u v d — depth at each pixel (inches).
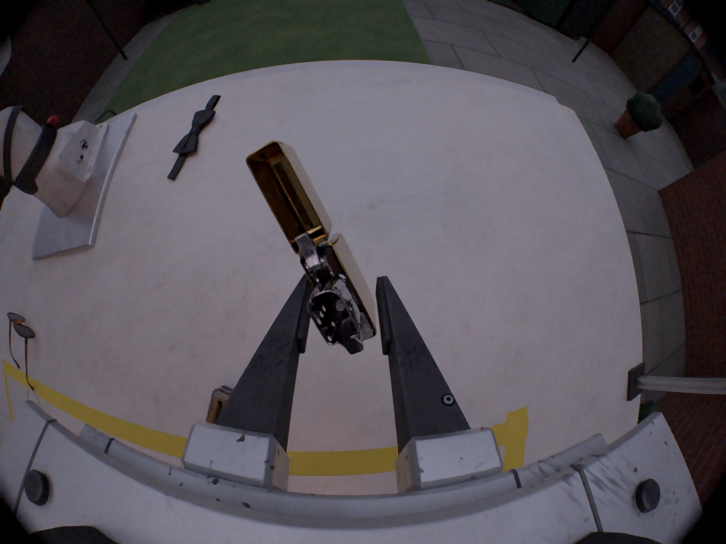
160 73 56.02
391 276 11.12
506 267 11.48
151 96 53.06
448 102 13.76
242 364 9.98
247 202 11.59
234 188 11.73
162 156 12.12
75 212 10.59
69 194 9.95
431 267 11.29
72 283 10.02
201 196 11.58
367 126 12.87
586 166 13.70
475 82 14.59
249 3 68.69
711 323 31.25
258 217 11.44
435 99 13.74
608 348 10.74
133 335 9.82
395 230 11.58
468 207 12.06
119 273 10.45
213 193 11.64
